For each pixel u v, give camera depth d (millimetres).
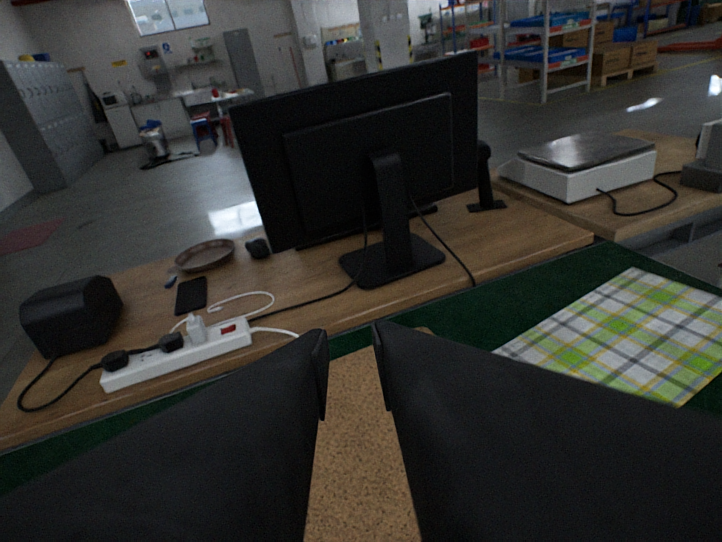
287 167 843
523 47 6516
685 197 1040
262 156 815
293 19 9233
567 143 1228
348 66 9462
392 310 877
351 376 697
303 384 74
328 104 817
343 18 9695
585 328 696
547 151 1197
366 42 5608
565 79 6468
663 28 9647
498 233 1051
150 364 778
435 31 10420
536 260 947
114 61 8685
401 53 5479
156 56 8659
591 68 6000
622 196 1107
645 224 982
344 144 843
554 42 6484
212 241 1288
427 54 10635
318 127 809
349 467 550
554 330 705
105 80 8772
